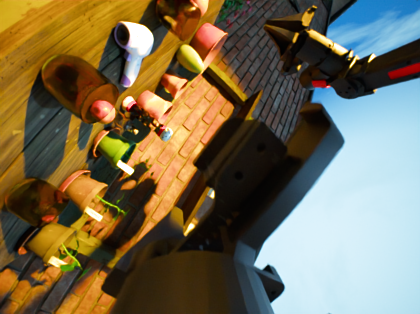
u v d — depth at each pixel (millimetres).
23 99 137
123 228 580
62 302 437
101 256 475
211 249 53
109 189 571
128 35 197
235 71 945
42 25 111
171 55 465
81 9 134
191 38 505
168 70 530
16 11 113
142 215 619
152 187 658
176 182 704
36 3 122
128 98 389
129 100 390
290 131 1140
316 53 235
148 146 666
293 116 1188
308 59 253
